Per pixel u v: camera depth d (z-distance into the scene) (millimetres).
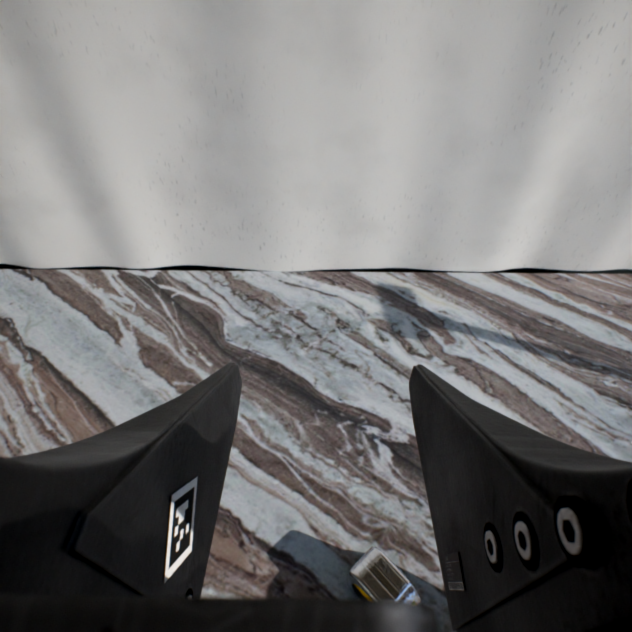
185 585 104
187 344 609
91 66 481
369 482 494
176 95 507
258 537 460
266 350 603
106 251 678
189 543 104
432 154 555
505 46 463
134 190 596
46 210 620
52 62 478
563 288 673
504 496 79
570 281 681
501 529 80
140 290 670
